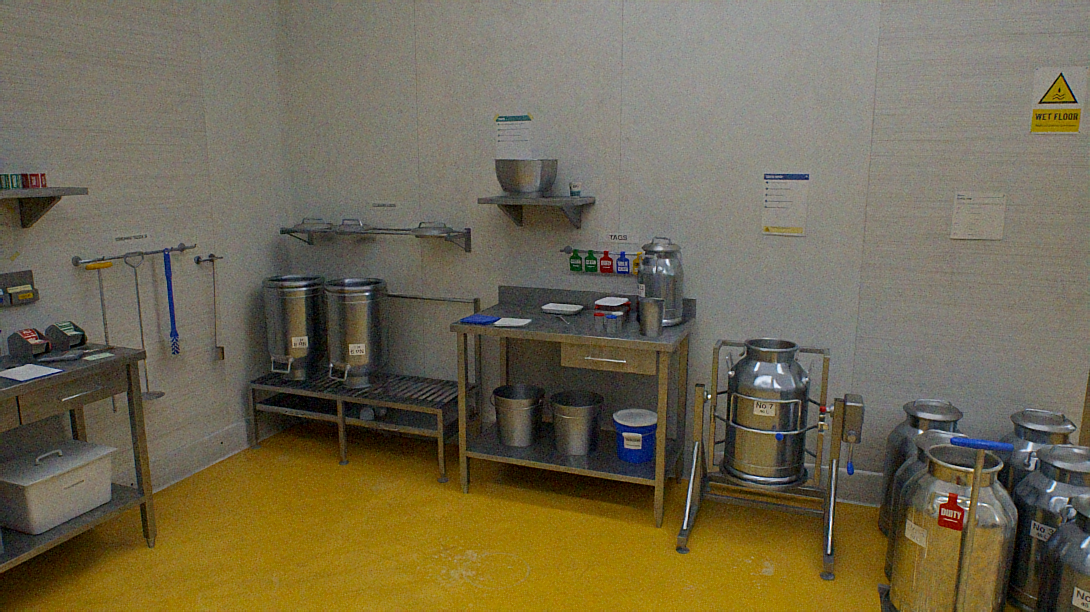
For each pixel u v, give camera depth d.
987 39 3.124
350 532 3.359
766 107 3.496
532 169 3.637
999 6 3.087
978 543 2.252
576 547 3.233
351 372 4.078
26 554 2.660
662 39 3.614
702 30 3.539
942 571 2.307
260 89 4.301
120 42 3.420
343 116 4.345
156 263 3.703
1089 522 2.258
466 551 3.198
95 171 3.350
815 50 3.376
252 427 4.326
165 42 3.656
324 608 2.778
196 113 3.873
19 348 2.930
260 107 4.312
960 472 2.300
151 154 3.629
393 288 4.427
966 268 3.307
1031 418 3.109
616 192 3.832
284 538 3.300
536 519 3.490
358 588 2.912
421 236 4.017
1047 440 2.995
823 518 3.492
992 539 2.249
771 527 3.408
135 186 3.556
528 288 4.030
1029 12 3.051
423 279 4.341
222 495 3.726
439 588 2.916
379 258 4.426
